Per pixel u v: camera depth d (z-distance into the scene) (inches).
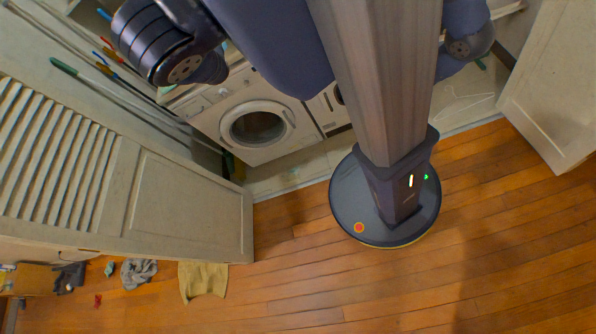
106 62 42.13
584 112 27.70
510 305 34.49
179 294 65.10
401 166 18.21
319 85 14.23
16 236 20.25
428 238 44.73
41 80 25.77
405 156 18.37
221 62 20.92
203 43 11.84
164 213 38.61
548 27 27.85
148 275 71.04
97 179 30.03
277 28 10.42
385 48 8.78
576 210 34.70
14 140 22.25
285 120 51.61
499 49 50.14
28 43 31.62
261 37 10.38
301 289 51.50
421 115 14.68
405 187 23.21
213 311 58.41
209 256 45.16
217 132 53.82
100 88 40.79
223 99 45.14
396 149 16.59
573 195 35.73
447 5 14.64
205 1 8.94
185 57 11.70
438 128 52.32
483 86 51.15
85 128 30.08
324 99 47.93
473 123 49.11
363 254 48.94
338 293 47.89
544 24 27.94
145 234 34.56
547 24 27.77
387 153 16.35
